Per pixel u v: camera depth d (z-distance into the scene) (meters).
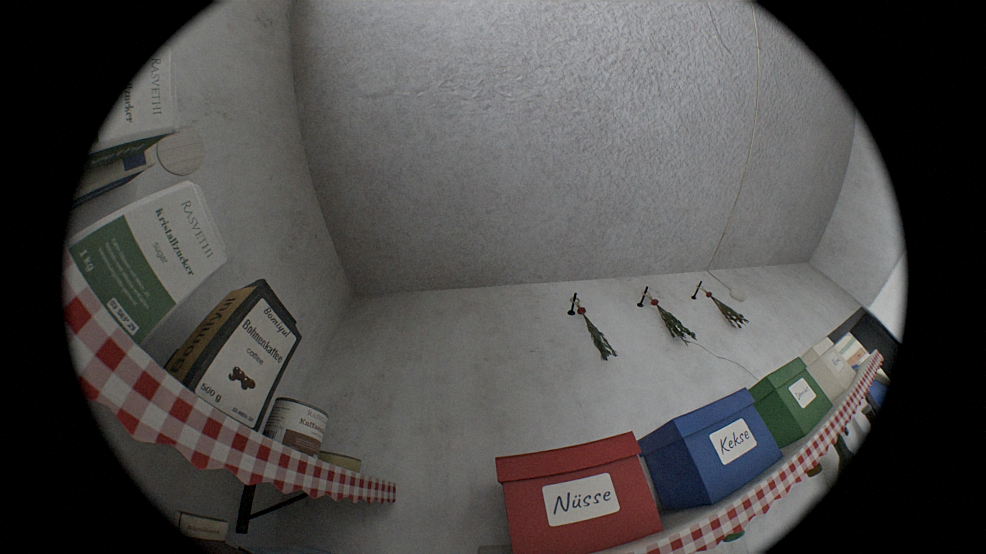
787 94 0.302
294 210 0.451
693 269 0.802
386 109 0.428
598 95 0.429
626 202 0.616
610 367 0.492
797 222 0.671
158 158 0.122
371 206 0.576
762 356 0.430
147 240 0.074
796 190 0.560
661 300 0.677
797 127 0.377
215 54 0.121
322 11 0.227
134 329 0.061
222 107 0.194
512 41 0.344
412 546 0.196
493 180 0.563
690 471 0.177
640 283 0.759
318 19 0.240
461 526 0.233
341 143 0.463
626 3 0.244
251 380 0.163
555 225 0.653
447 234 0.647
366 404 0.429
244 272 0.311
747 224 0.676
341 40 0.296
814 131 0.360
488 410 0.425
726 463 0.159
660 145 0.506
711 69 0.332
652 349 0.521
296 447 0.186
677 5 0.211
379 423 0.395
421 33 0.317
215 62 0.131
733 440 0.181
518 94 0.431
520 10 0.287
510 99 0.438
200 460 0.053
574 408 0.416
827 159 0.424
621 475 0.185
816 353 0.234
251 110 0.258
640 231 0.680
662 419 0.364
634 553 0.088
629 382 0.452
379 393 0.454
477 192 0.580
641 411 0.388
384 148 0.487
